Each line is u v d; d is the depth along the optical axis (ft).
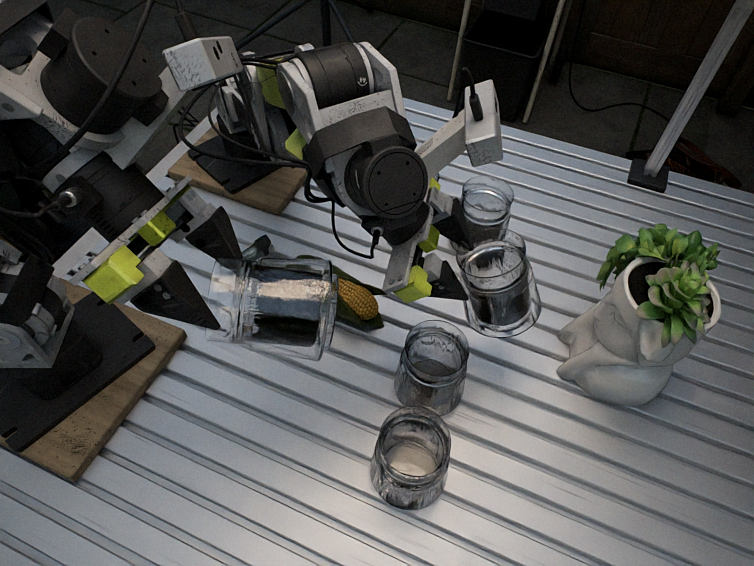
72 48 1.017
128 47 1.026
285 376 2.193
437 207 1.812
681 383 2.218
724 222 2.778
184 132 6.899
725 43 2.326
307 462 1.986
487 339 2.322
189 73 1.062
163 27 8.412
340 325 2.360
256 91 1.841
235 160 1.510
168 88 1.169
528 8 6.175
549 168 2.997
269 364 2.225
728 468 2.011
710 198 2.883
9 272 1.722
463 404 2.181
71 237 5.781
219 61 1.130
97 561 1.776
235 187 2.724
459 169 2.975
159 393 2.136
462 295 1.775
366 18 8.741
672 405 2.158
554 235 2.696
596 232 2.715
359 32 8.475
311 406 2.160
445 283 1.660
